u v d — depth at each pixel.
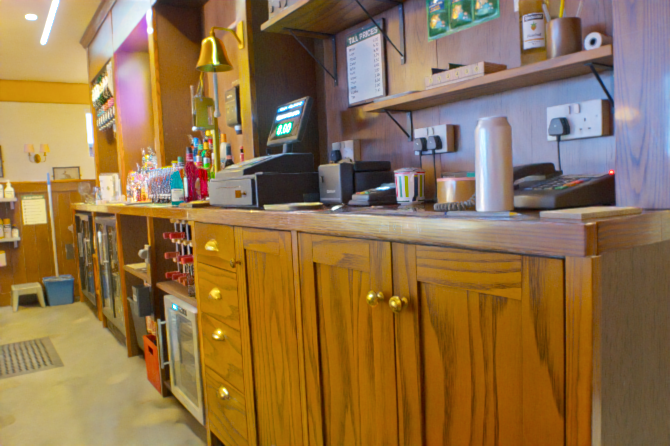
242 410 1.766
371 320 1.116
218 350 1.913
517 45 1.403
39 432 2.339
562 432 0.737
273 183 1.647
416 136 1.714
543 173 1.087
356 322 1.164
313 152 2.271
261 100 2.121
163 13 3.221
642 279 0.766
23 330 4.202
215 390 1.982
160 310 2.673
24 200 5.253
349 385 1.209
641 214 0.755
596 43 1.096
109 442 2.223
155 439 2.237
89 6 4.291
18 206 5.225
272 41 2.138
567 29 1.164
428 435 0.992
